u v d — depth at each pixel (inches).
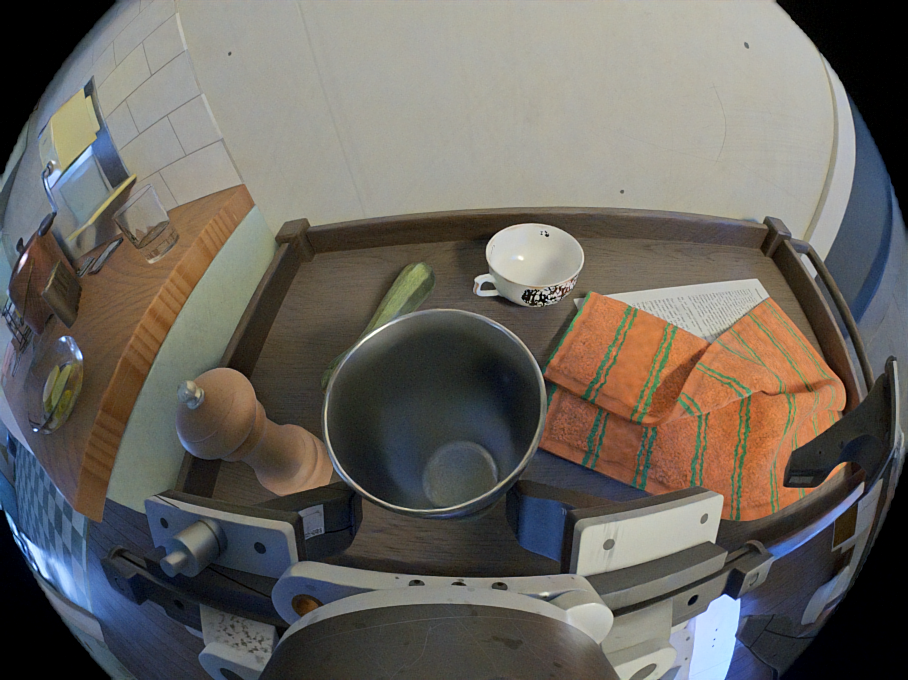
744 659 14.91
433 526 9.07
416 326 6.21
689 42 8.07
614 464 9.19
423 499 8.33
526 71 11.28
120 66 7.35
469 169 15.56
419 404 7.93
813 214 12.43
